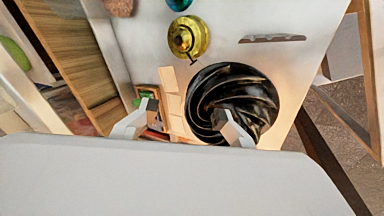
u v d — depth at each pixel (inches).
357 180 43.49
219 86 9.75
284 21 8.33
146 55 14.87
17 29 25.04
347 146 39.50
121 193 1.97
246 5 8.76
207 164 2.66
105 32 14.28
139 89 18.08
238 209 2.23
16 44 27.63
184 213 2.00
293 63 9.25
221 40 10.56
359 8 9.21
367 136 14.85
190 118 12.90
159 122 18.76
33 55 27.41
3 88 6.44
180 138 32.25
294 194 2.69
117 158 2.30
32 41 36.21
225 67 11.00
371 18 8.59
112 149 2.39
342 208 2.73
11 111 9.38
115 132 2.95
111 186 2.00
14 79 5.66
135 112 3.57
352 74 22.34
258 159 3.08
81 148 2.27
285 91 10.40
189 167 2.52
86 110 16.76
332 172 13.83
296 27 8.23
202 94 10.30
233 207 2.23
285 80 10.01
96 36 13.64
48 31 12.21
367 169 40.34
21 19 33.93
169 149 2.69
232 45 10.39
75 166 2.06
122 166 2.23
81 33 14.59
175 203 2.06
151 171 2.29
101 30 13.88
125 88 17.85
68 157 2.12
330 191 2.96
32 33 35.98
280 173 2.96
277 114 11.40
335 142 40.42
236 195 2.38
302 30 8.18
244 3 8.75
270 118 10.79
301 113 23.47
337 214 2.62
